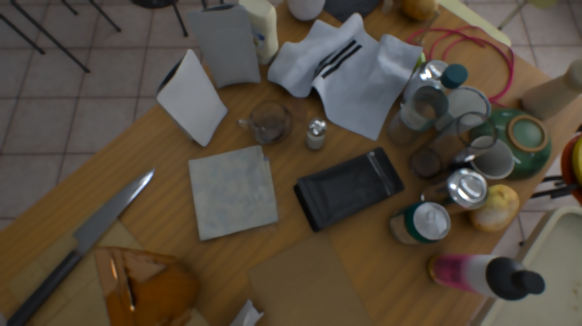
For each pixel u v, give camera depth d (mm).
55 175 1311
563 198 1304
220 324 481
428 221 426
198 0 1628
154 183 553
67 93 1440
